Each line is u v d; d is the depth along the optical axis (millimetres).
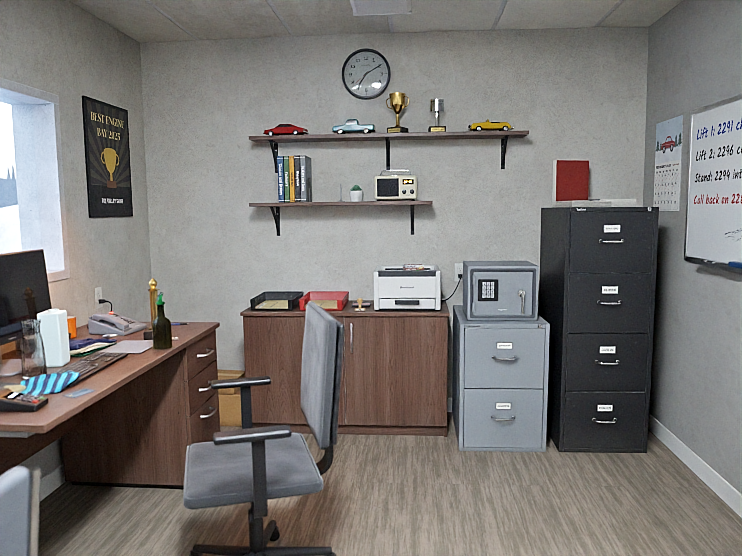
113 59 3369
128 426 2753
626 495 2677
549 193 3624
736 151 2498
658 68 3331
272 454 2070
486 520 2486
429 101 3611
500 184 3640
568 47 3512
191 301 3877
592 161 3582
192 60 3686
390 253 3742
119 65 3440
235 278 3836
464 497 2690
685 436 3012
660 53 3299
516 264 3232
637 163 3564
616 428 3130
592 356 3093
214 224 3803
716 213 2676
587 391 3119
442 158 3647
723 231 2614
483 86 3576
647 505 2581
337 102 3652
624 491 2715
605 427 3134
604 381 3105
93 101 3135
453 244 3706
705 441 2798
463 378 3159
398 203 3462
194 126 3736
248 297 3845
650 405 3474
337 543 2328
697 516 2476
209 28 3428
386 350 3357
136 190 3665
